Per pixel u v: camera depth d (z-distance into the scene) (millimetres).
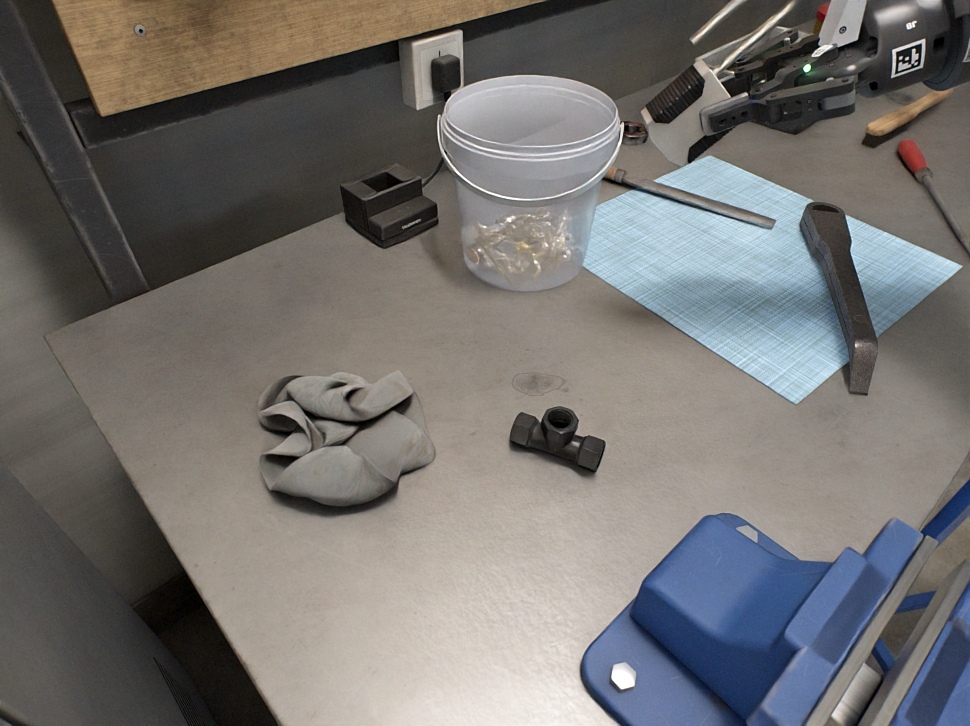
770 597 381
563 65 1240
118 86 583
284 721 408
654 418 600
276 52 666
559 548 500
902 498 536
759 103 485
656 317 709
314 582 478
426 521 517
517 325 697
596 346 673
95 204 651
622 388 628
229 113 843
